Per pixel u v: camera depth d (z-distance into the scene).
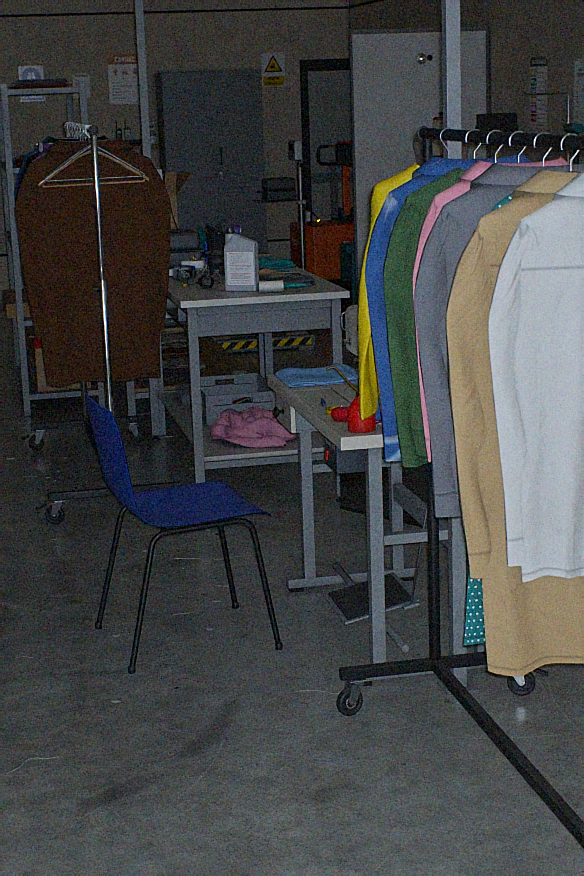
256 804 3.813
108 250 6.407
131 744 4.193
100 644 4.970
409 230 3.520
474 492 3.037
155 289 6.495
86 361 6.472
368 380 3.952
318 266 12.170
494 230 2.932
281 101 13.675
